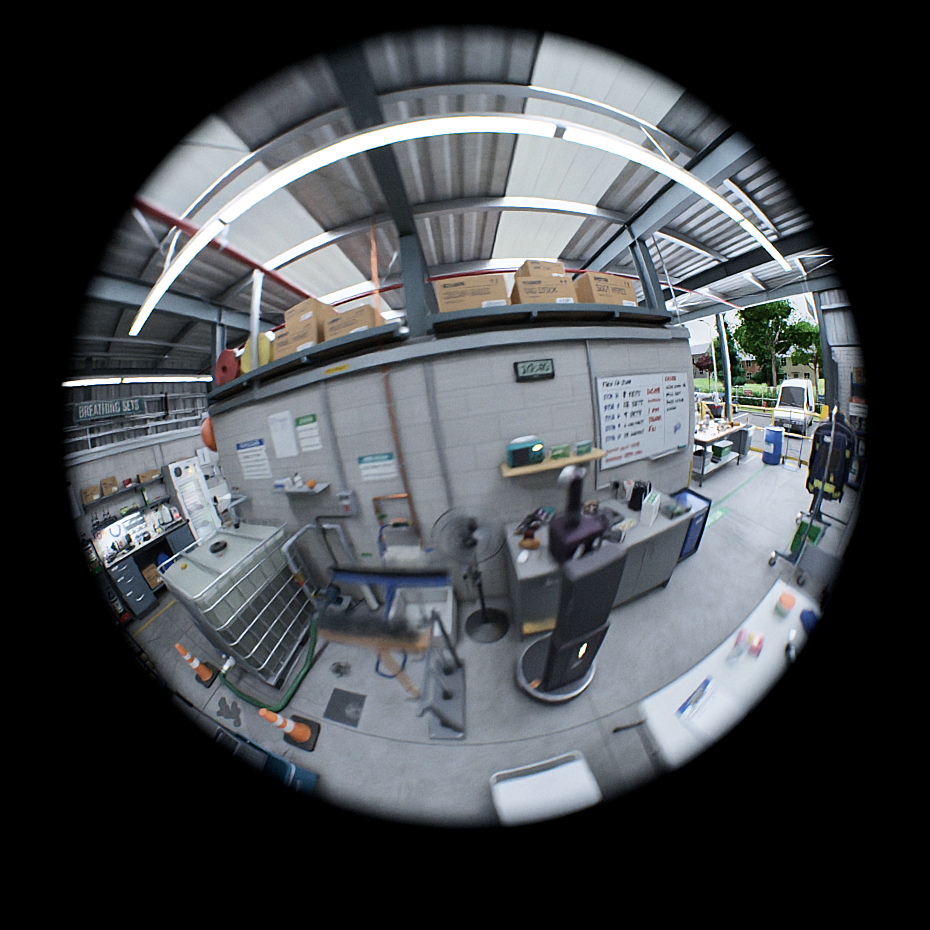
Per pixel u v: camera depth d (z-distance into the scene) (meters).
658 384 1.550
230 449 1.606
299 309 1.382
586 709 0.545
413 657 1.194
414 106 0.426
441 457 1.596
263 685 0.540
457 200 1.408
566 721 0.505
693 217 1.010
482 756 0.360
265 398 1.543
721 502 1.862
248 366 1.507
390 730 0.526
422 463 1.632
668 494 1.717
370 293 2.116
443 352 1.484
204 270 0.947
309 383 1.514
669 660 0.600
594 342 1.516
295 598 1.309
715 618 0.651
